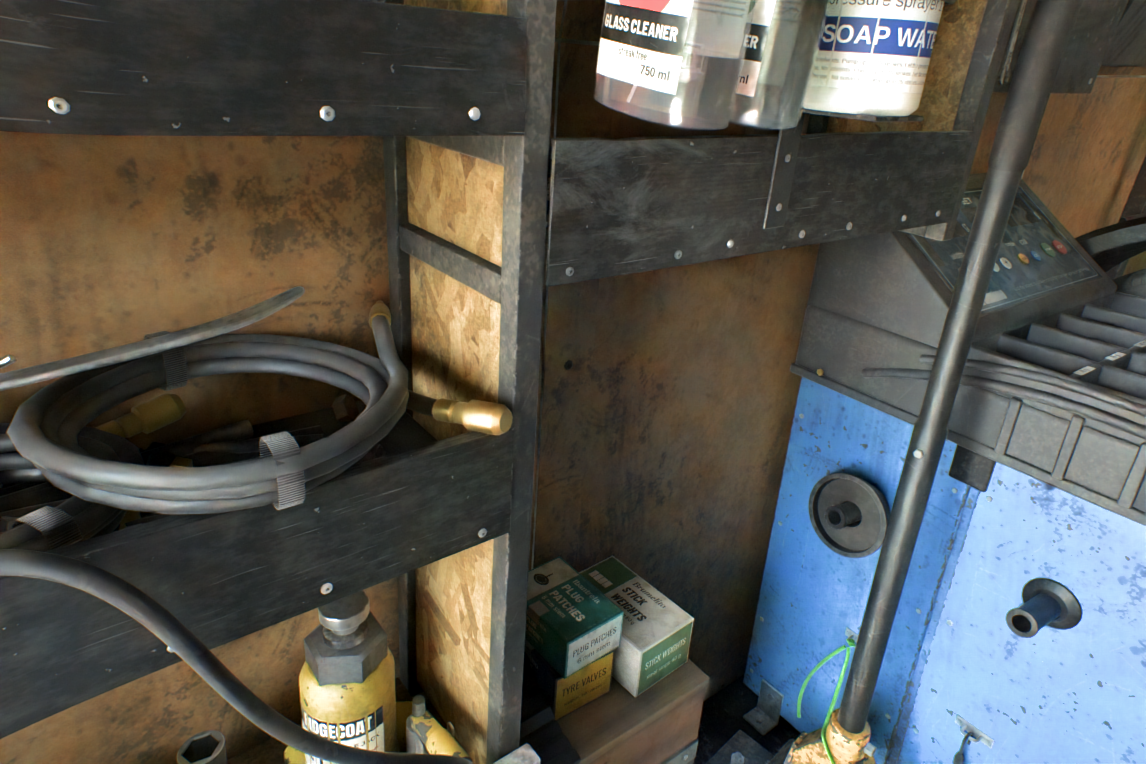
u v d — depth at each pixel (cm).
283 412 73.4
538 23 49.3
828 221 76.9
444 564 79.3
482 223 60.0
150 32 36.5
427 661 88.6
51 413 51.1
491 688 72.7
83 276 59.3
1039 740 106.3
